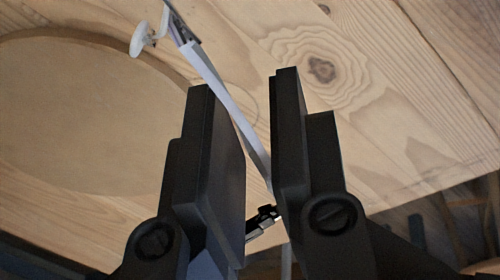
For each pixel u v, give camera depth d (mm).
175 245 98
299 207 102
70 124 341
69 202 461
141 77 299
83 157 374
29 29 283
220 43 290
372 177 397
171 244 101
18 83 308
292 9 267
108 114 330
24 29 283
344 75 306
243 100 330
